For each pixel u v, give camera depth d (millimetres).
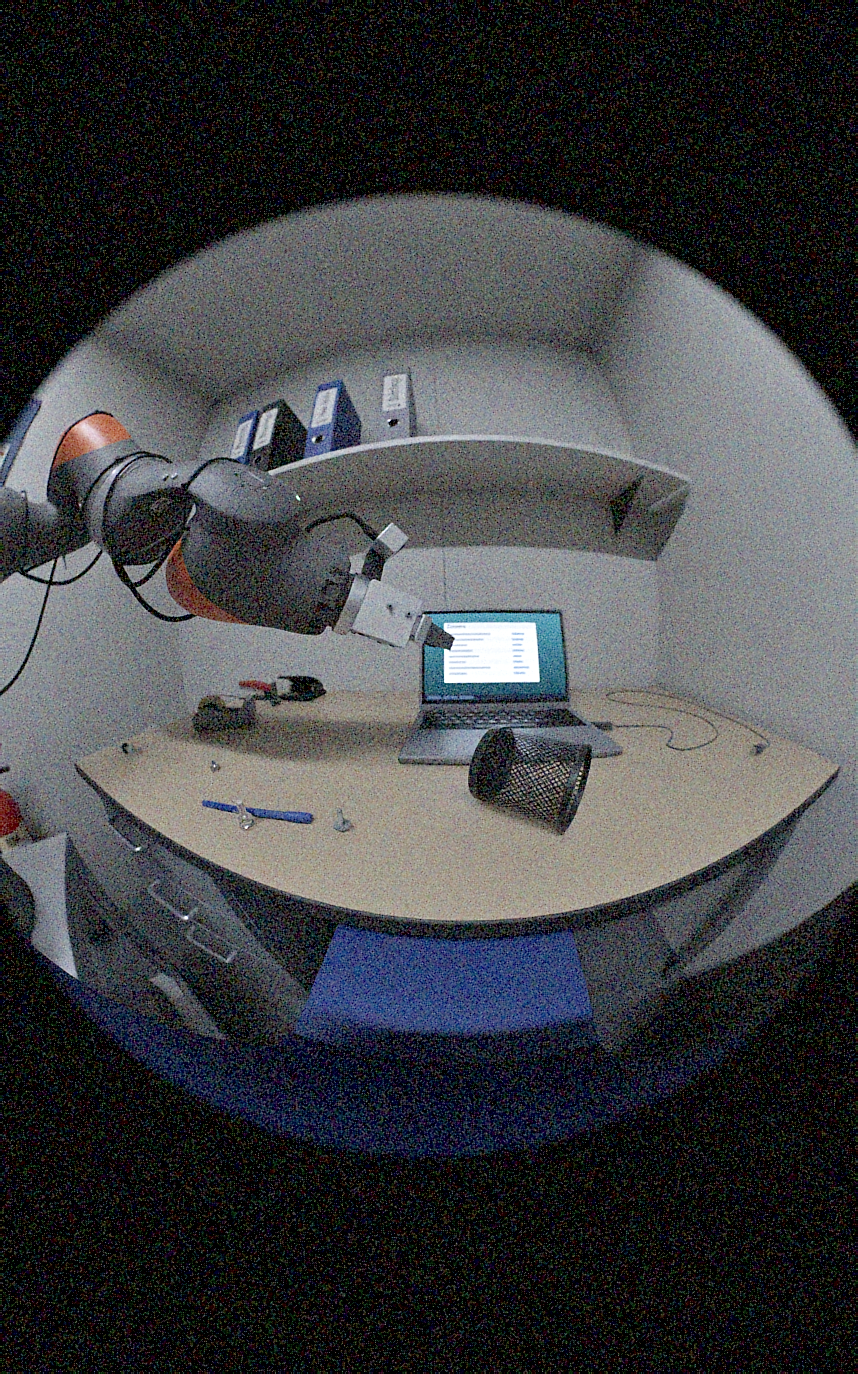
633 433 566
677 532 544
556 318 369
